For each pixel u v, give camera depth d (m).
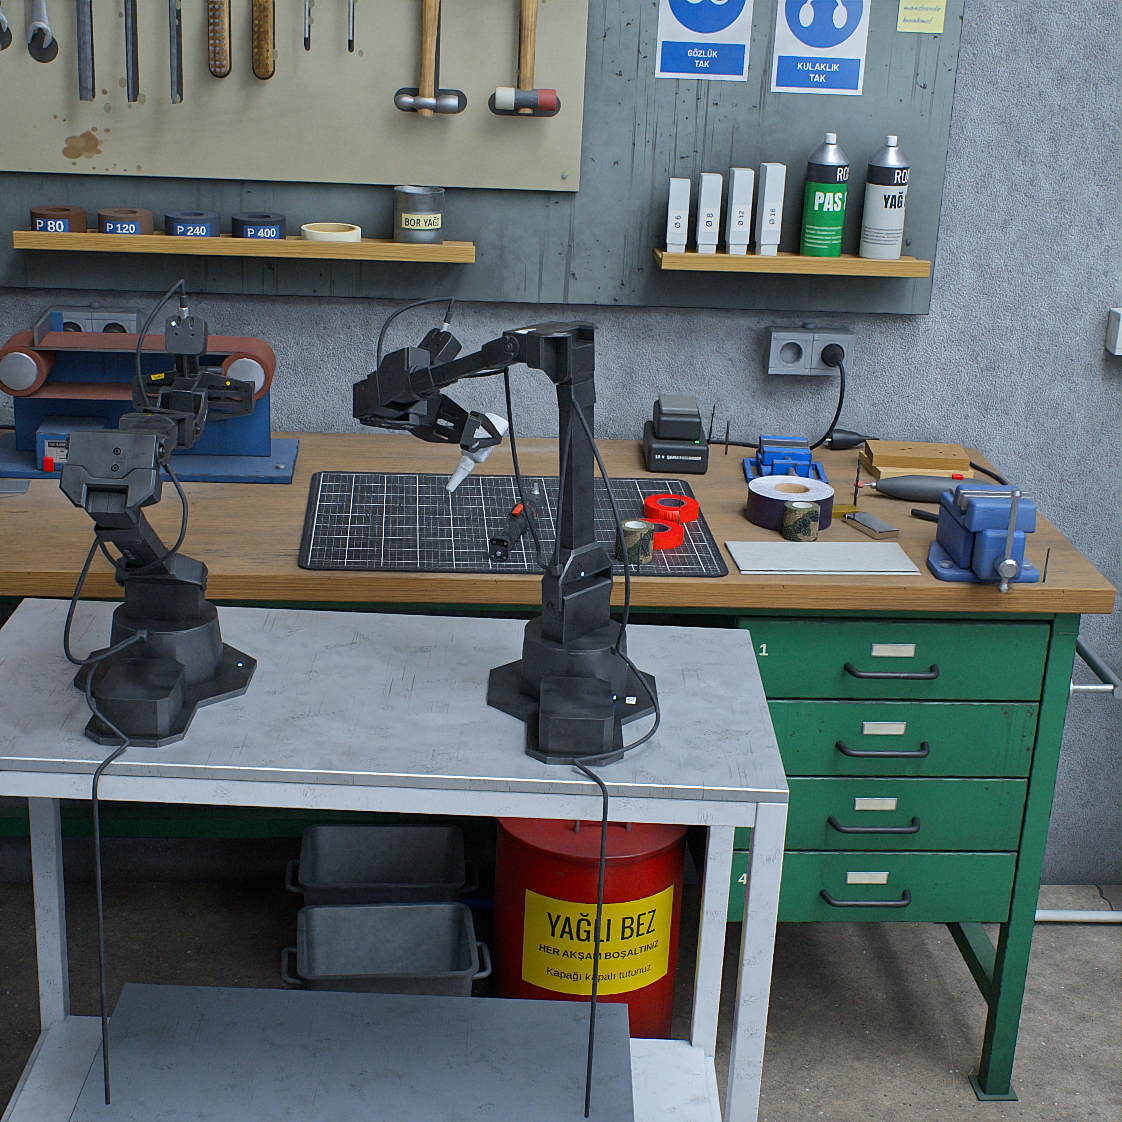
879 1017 3.144
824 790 2.734
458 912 3.001
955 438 3.276
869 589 2.591
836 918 2.811
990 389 3.250
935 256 3.124
